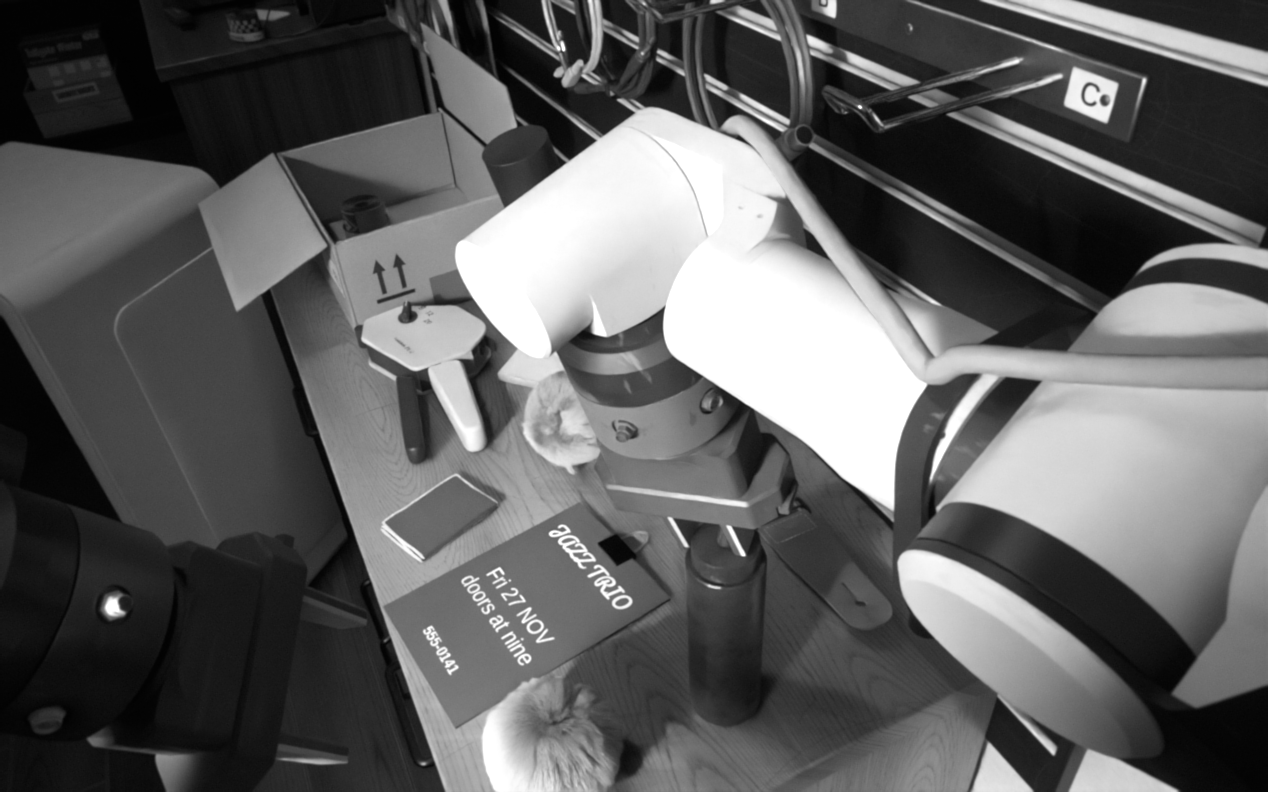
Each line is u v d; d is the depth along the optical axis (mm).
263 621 423
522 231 394
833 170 749
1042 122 543
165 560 378
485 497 902
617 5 1013
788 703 710
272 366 1632
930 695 705
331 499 1861
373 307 1154
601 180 406
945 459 291
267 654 421
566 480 927
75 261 1261
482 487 929
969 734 794
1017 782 828
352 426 1023
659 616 785
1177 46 468
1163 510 220
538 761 606
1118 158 504
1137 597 214
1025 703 262
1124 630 212
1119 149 502
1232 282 243
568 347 460
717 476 511
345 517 2061
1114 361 227
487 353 1104
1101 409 238
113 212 1338
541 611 794
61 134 3881
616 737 635
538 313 391
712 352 356
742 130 394
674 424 469
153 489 1450
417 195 1460
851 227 753
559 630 777
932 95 638
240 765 399
